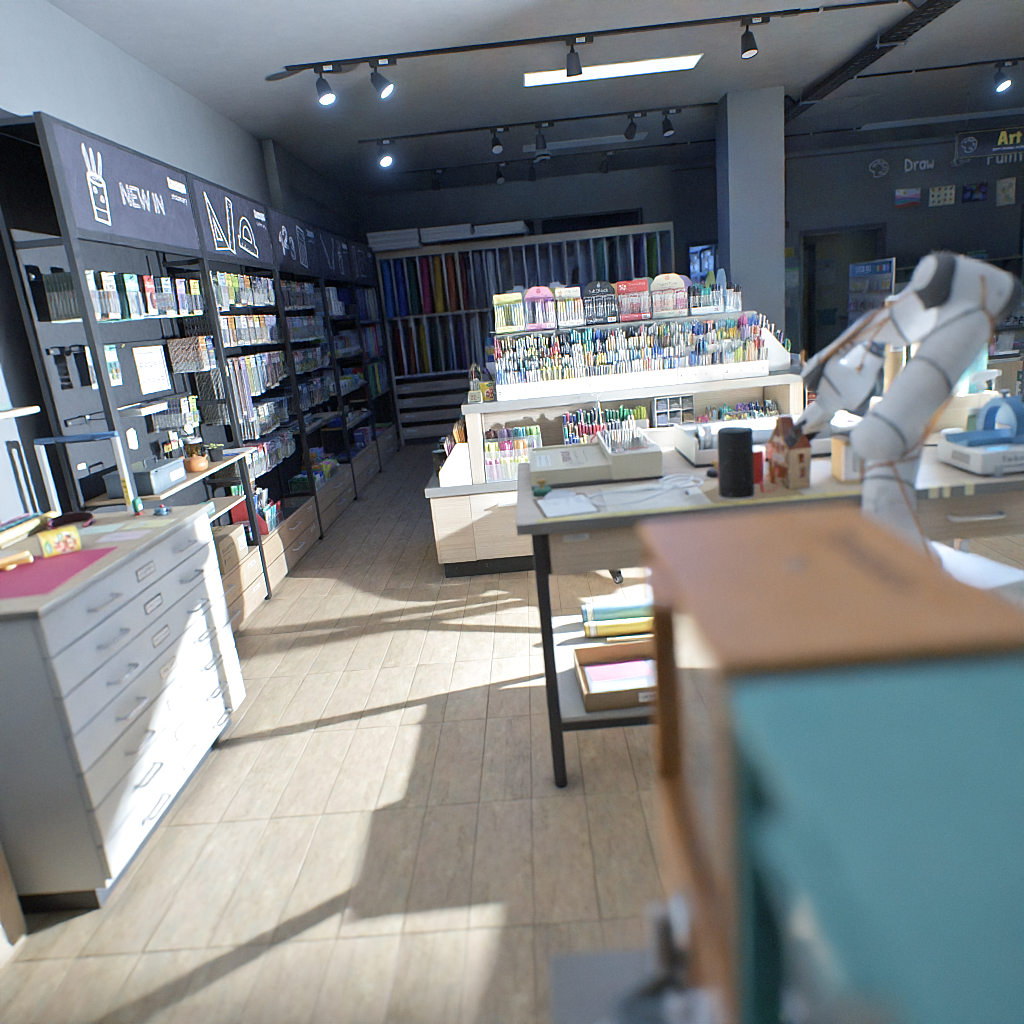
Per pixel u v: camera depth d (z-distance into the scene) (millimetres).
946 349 1548
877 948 291
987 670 481
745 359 4159
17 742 1945
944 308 1565
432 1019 1671
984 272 1543
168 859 2277
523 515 2245
